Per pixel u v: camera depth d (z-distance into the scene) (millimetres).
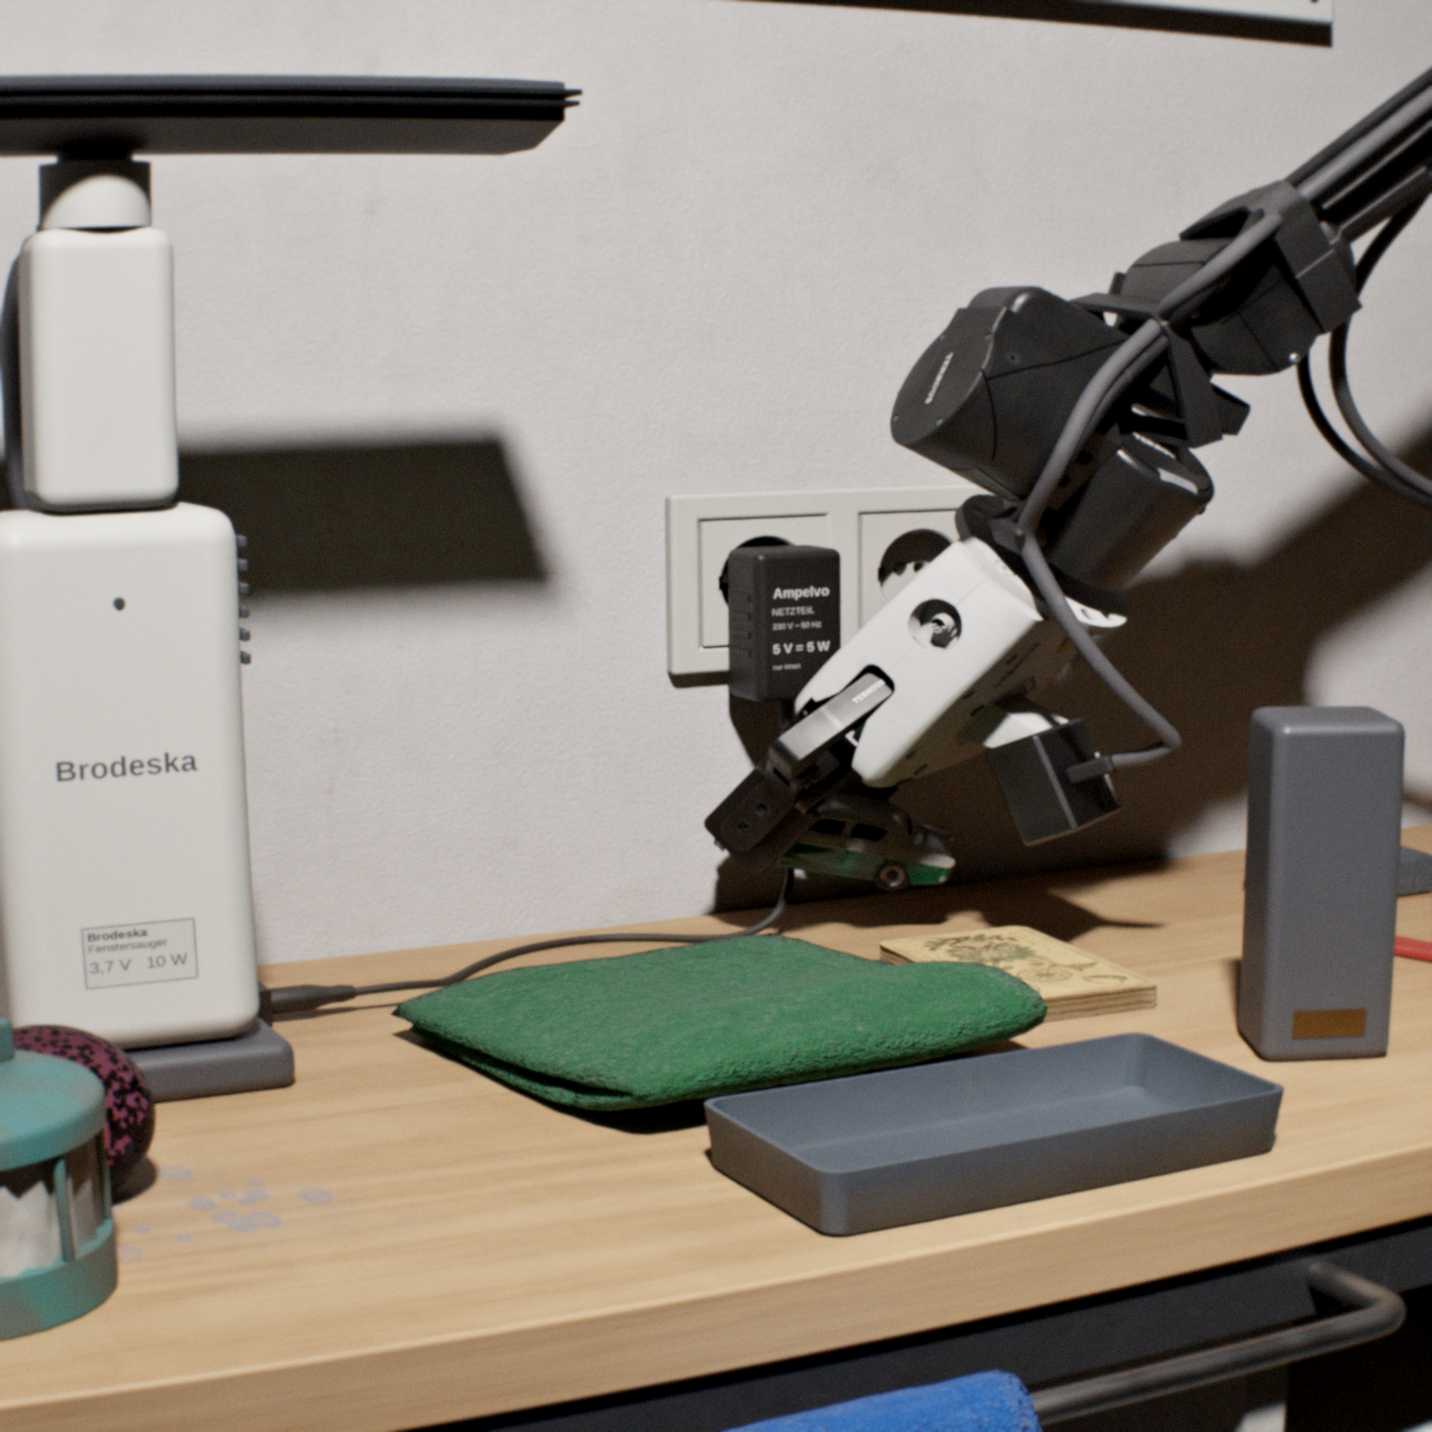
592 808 1007
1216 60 1083
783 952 887
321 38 906
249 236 907
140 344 732
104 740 745
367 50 914
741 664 999
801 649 994
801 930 1001
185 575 748
